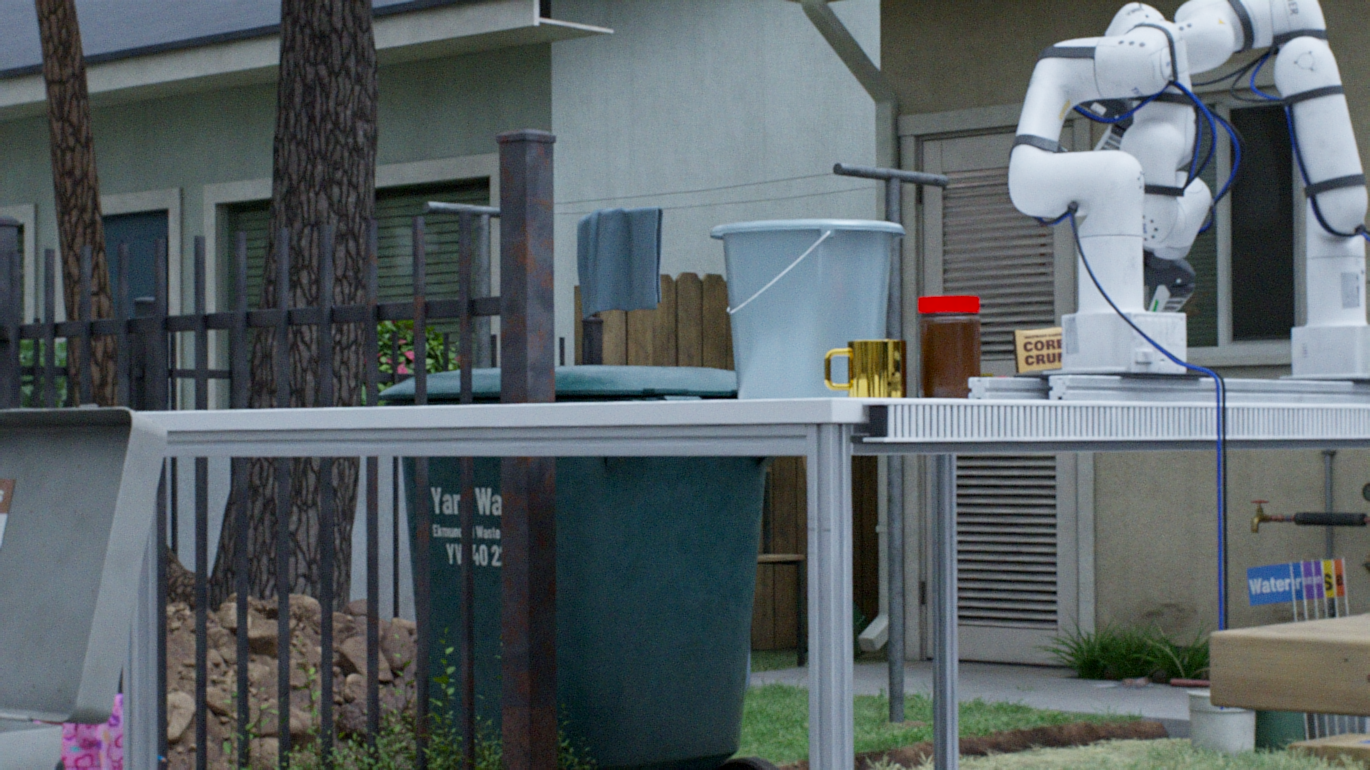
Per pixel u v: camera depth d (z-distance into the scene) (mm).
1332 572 7241
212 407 14188
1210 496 9532
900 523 8136
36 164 15311
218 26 13790
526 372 4409
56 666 2846
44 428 2970
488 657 5040
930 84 10372
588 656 4900
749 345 3867
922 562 10371
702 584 5060
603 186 12832
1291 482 9319
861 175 8040
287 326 4833
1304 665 1312
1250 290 9472
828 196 14141
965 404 2951
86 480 2897
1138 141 3540
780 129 13850
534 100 12651
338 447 3392
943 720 5038
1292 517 9160
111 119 14844
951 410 2938
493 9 12099
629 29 12992
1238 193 9509
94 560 2851
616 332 10156
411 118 13218
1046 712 8403
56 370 8234
